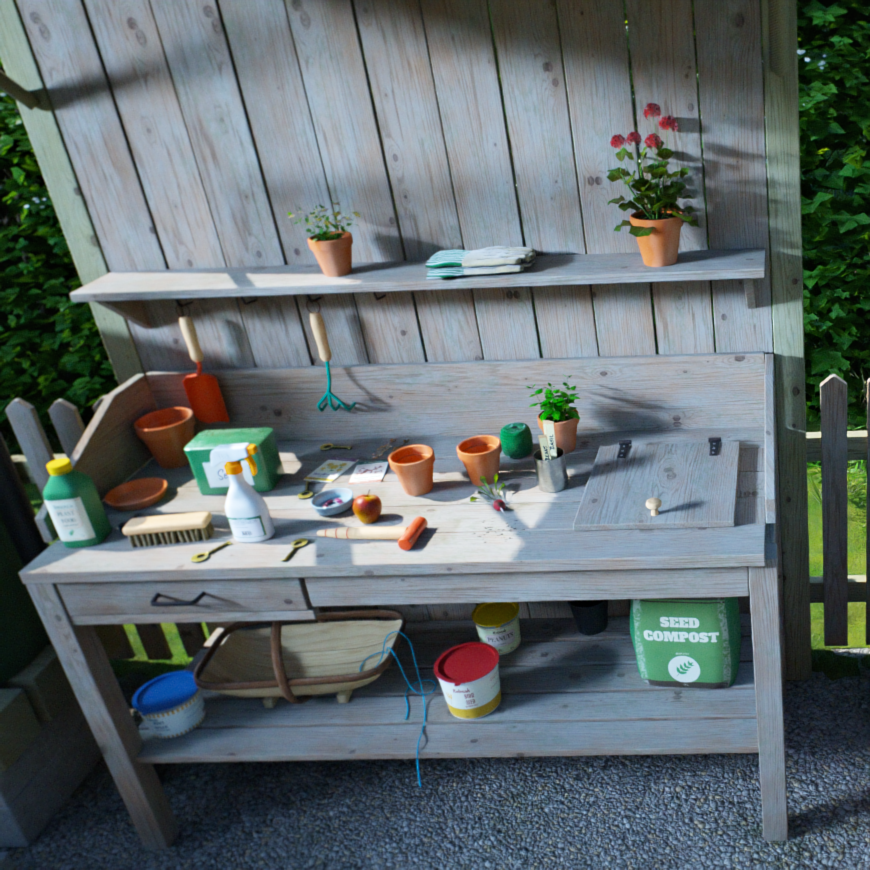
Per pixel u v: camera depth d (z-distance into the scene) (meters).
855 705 2.874
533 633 2.766
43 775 2.593
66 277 4.670
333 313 2.490
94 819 2.616
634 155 2.296
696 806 2.567
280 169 2.331
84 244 2.415
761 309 2.458
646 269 2.269
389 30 2.189
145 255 2.428
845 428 2.695
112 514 2.308
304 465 2.486
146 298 2.298
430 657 2.692
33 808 2.556
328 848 2.498
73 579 2.109
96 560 2.134
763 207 2.344
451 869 2.426
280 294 2.287
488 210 2.361
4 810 2.480
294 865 2.456
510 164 2.311
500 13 2.169
